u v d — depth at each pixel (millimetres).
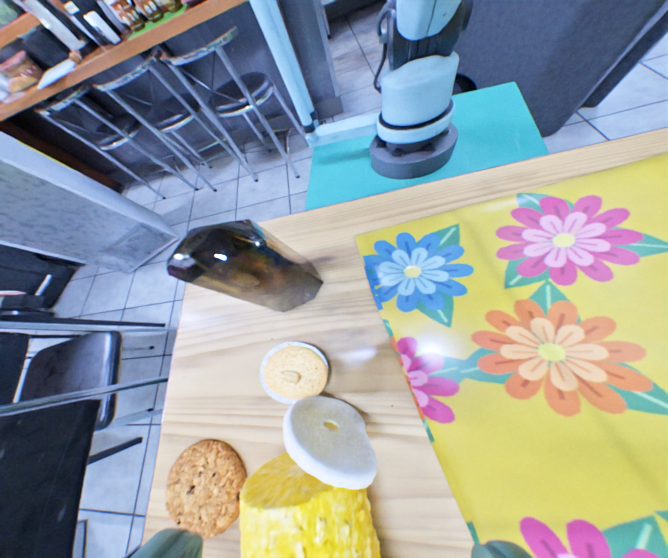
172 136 1668
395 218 265
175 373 259
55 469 346
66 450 363
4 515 296
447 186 264
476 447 162
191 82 1328
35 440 340
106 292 1494
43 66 1215
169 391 252
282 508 119
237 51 1226
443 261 220
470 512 150
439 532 153
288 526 114
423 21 205
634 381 155
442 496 159
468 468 159
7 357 505
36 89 1071
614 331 168
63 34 978
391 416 187
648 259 181
